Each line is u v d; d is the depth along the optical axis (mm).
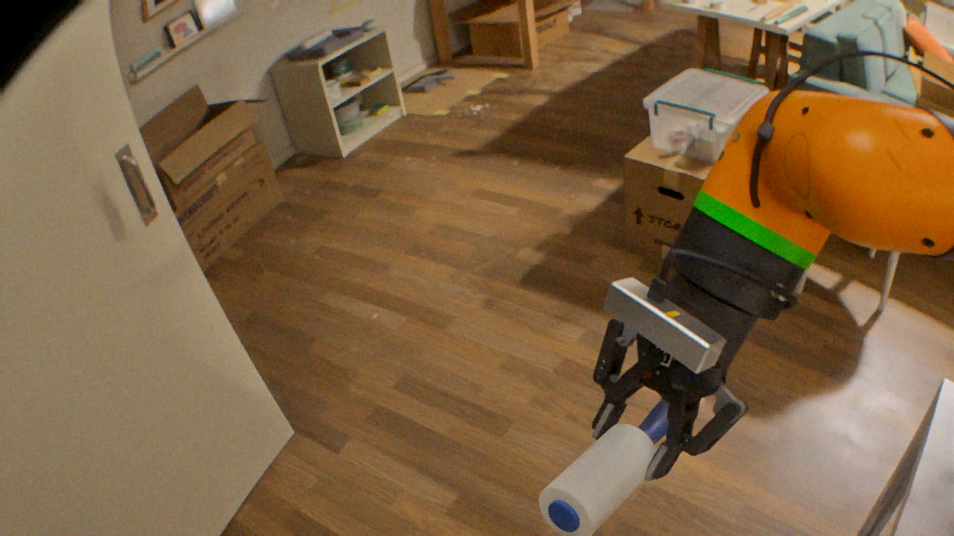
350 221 2388
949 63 1754
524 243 2227
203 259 2313
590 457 559
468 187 2427
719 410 533
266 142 2566
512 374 1950
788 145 341
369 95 2772
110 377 1151
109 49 580
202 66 1857
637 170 1880
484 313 2073
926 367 1922
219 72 1980
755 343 1971
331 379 1990
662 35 3277
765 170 397
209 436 1557
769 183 407
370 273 2213
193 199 2068
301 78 2239
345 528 1748
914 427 1818
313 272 2252
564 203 2332
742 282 461
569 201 2337
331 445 1874
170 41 1529
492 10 3051
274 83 2316
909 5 2866
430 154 2591
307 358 2042
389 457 1842
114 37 1178
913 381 1896
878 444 1795
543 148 2545
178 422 1428
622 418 1861
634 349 1973
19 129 482
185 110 1941
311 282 2225
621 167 2442
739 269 448
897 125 284
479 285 2137
